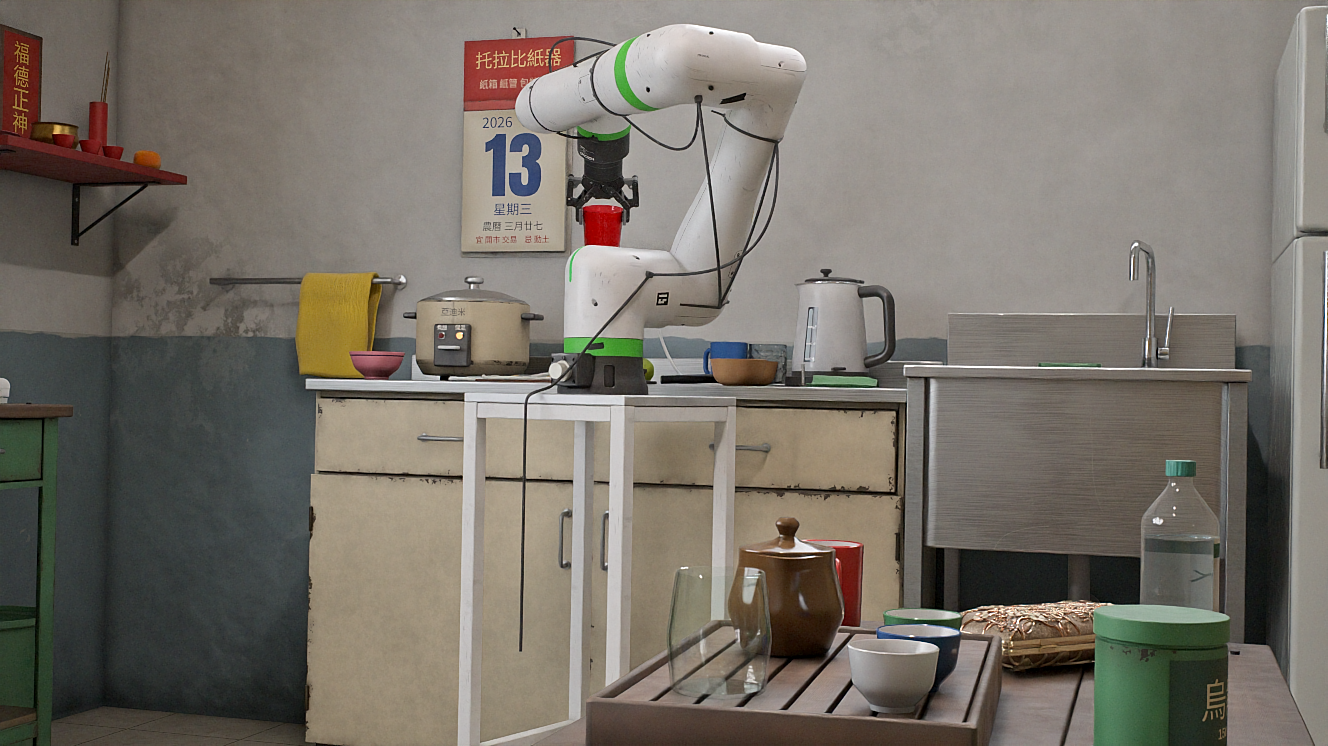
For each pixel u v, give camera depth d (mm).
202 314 3878
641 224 3545
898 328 3370
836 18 3420
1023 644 1459
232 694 3836
